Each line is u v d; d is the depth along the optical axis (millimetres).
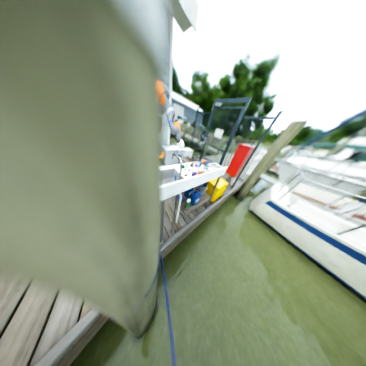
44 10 75
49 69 79
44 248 143
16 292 999
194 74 41799
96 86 92
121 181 139
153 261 443
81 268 191
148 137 151
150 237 302
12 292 1001
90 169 110
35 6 74
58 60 80
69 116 89
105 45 89
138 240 247
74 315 913
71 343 823
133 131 123
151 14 110
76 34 81
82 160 104
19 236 126
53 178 104
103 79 93
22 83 78
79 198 121
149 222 257
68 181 109
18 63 75
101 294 286
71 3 79
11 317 938
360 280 2370
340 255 2379
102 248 184
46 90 81
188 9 2122
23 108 82
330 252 2454
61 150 96
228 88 24339
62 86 83
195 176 1037
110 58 92
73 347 866
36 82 79
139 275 359
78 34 82
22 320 917
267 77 29629
